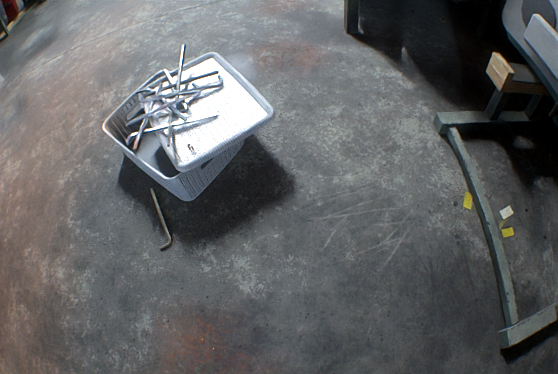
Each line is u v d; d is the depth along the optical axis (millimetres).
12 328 677
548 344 532
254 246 776
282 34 1196
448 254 715
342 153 885
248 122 775
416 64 1058
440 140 882
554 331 545
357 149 887
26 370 607
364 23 1210
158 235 811
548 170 792
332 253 751
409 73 1034
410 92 986
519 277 650
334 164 869
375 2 1314
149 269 766
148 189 885
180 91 808
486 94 971
